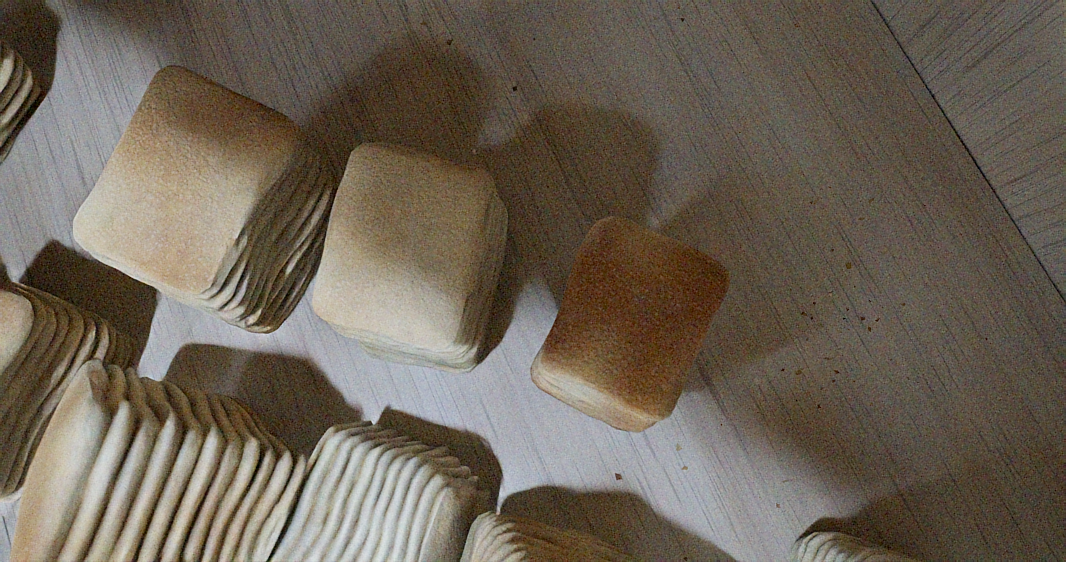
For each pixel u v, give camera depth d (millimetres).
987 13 389
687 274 328
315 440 409
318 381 417
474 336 372
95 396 268
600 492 400
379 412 412
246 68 465
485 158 448
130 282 433
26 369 344
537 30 468
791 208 437
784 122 450
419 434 409
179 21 474
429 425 410
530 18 470
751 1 471
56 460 258
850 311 422
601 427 409
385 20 471
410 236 330
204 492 290
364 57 465
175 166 333
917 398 410
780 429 407
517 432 409
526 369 417
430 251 331
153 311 428
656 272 327
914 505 396
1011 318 419
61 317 355
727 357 417
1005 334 417
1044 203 407
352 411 413
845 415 408
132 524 268
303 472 327
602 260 332
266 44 469
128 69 466
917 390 411
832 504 397
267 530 319
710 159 445
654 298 320
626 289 323
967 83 423
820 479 400
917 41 447
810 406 409
